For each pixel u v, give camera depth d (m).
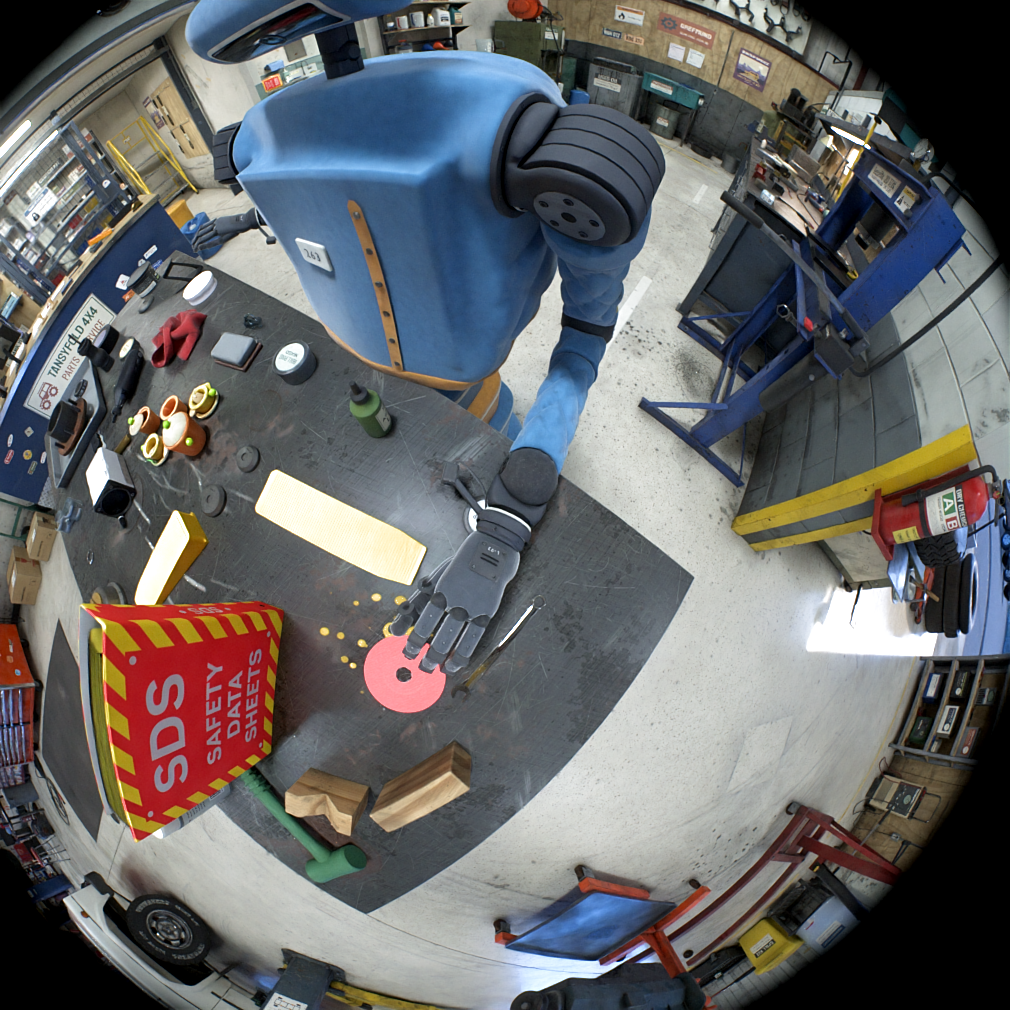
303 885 0.866
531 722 0.396
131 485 0.520
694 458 1.338
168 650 0.226
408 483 0.492
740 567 1.196
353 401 0.420
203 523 0.499
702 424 1.200
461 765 0.343
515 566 0.365
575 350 0.449
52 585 1.384
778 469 1.060
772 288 0.913
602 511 0.464
